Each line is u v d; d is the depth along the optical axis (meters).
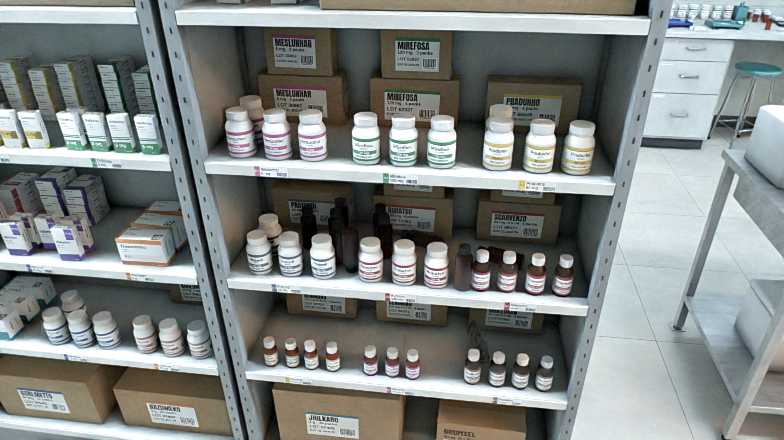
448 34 1.355
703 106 4.122
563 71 1.435
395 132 1.247
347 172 1.272
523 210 1.571
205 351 1.693
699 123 4.189
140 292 1.990
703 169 4.047
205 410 1.857
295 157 1.332
